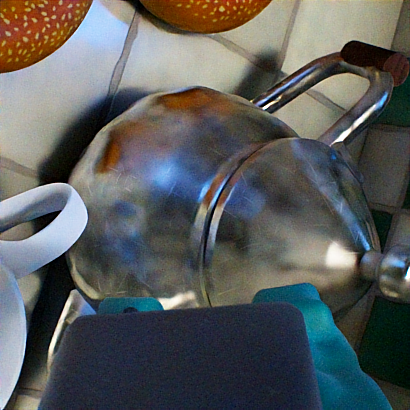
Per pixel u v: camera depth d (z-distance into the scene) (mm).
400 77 388
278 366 96
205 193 326
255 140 342
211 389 93
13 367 306
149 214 328
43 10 343
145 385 95
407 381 466
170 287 331
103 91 407
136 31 414
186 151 333
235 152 335
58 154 396
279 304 112
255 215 310
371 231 319
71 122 398
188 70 439
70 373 99
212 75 450
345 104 522
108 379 97
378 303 495
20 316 306
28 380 401
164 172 331
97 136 362
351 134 371
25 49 341
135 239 331
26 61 347
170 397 92
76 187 352
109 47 406
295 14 483
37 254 297
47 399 94
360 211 321
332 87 512
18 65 346
